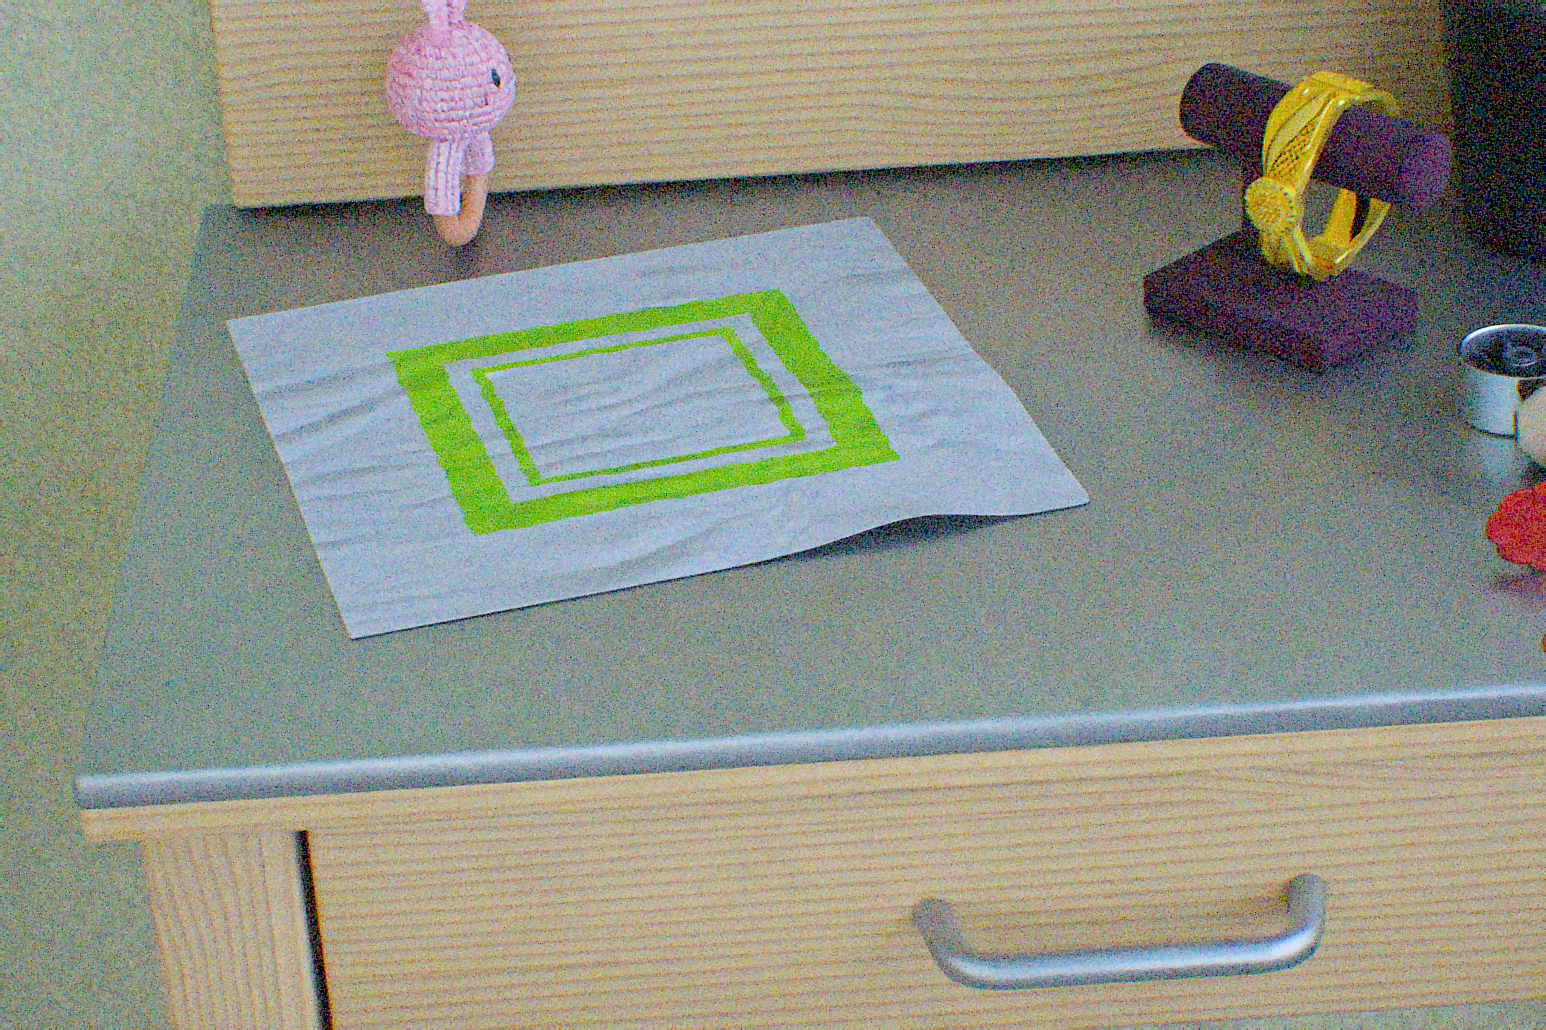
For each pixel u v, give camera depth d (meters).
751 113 1.390
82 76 1.450
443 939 1.117
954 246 1.347
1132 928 1.125
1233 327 1.266
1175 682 1.081
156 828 1.076
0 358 1.504
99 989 1.648
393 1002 1.127
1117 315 1.292
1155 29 1.381
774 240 1.357
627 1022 1.134
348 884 1.107
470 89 1.323
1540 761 1.103
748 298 1.316
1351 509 1.165
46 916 1.629
